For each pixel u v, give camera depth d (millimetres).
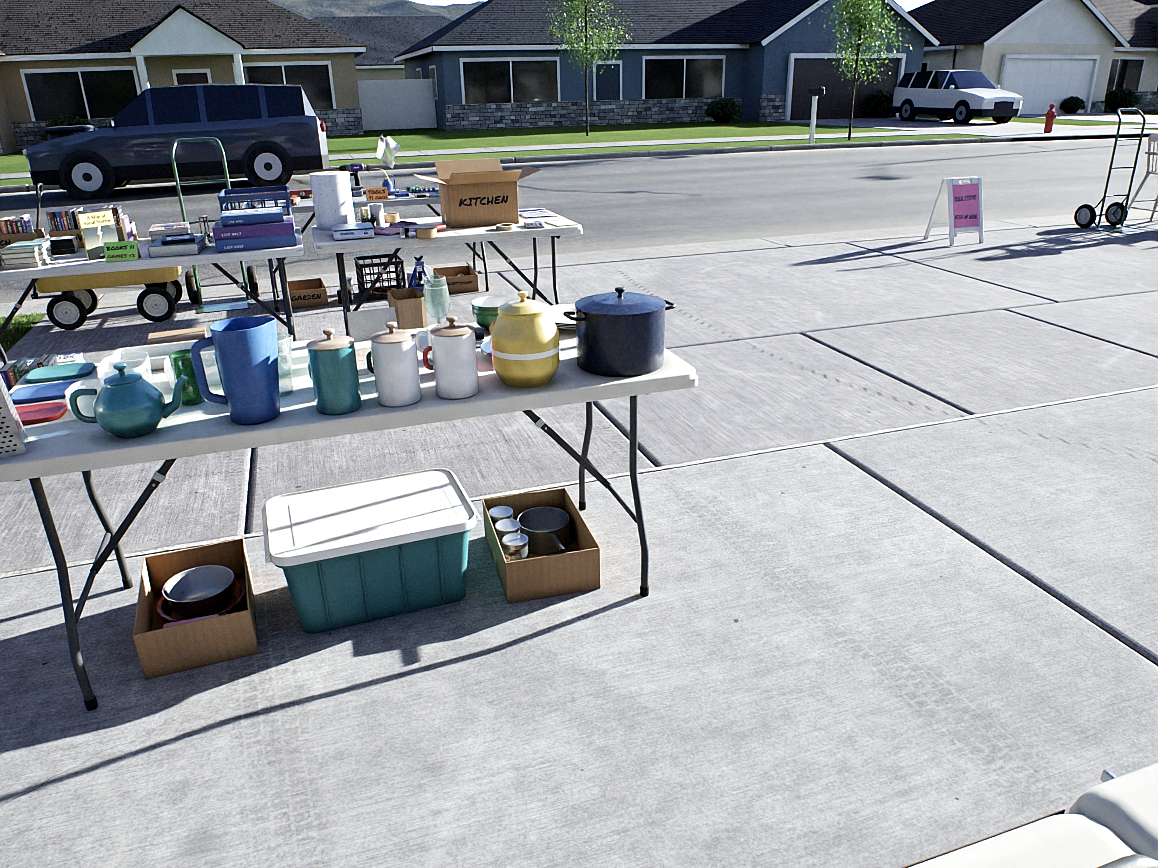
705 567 2733
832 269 6972
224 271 4503
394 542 2367
